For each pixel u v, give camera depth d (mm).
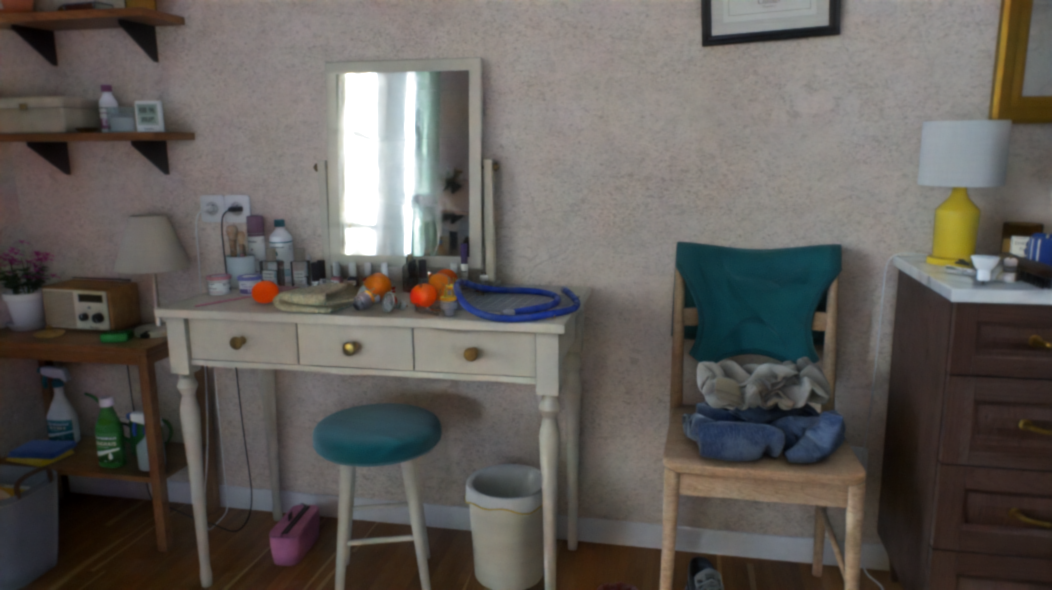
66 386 2525
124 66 2265
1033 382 1507
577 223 2078
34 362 2507
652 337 2095
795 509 2103
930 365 1653
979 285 1519
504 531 1952
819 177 1931
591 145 2031
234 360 1881
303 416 2364
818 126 1909
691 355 1999
